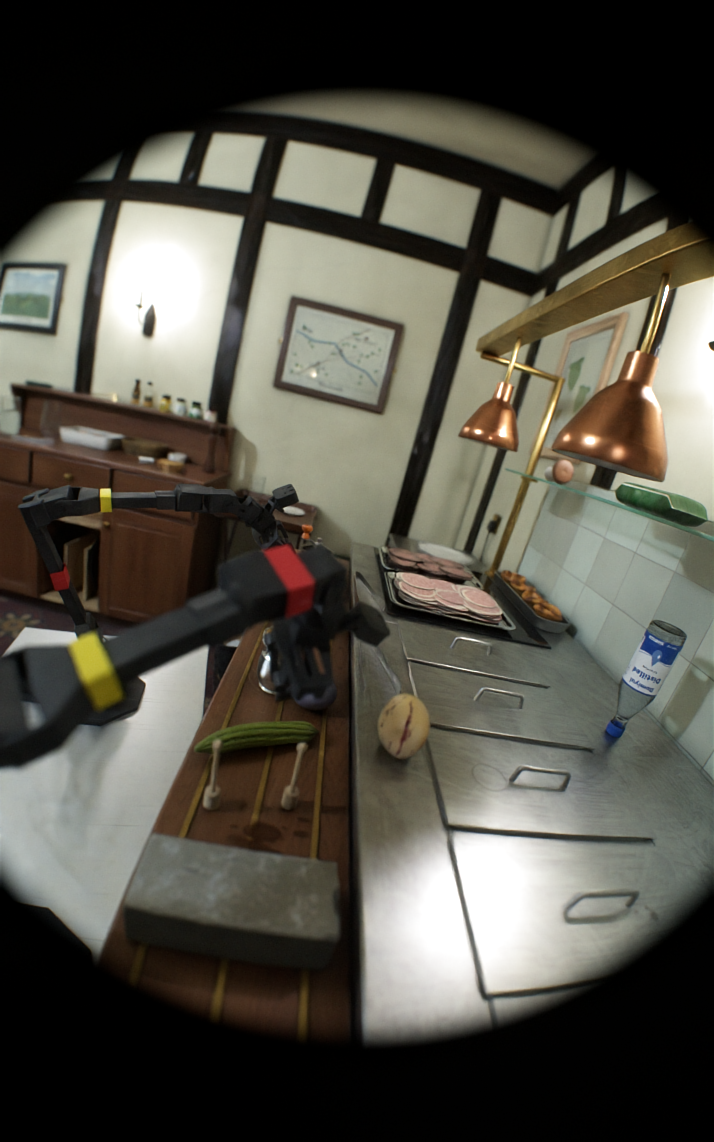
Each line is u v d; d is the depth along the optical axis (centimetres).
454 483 246.0
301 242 201.7
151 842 38.4
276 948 34.4
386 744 55.9
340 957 37.9
